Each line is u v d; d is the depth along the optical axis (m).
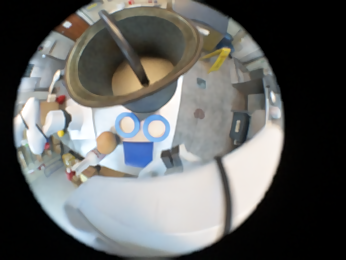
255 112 0.455
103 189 0.051
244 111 0.719
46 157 1.068
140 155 0.418
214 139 1.227
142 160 0.412
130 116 0.379
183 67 0.077
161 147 0.407
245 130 0.813
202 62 1.020
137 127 0.384
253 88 0.534
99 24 0.076
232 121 1.102
